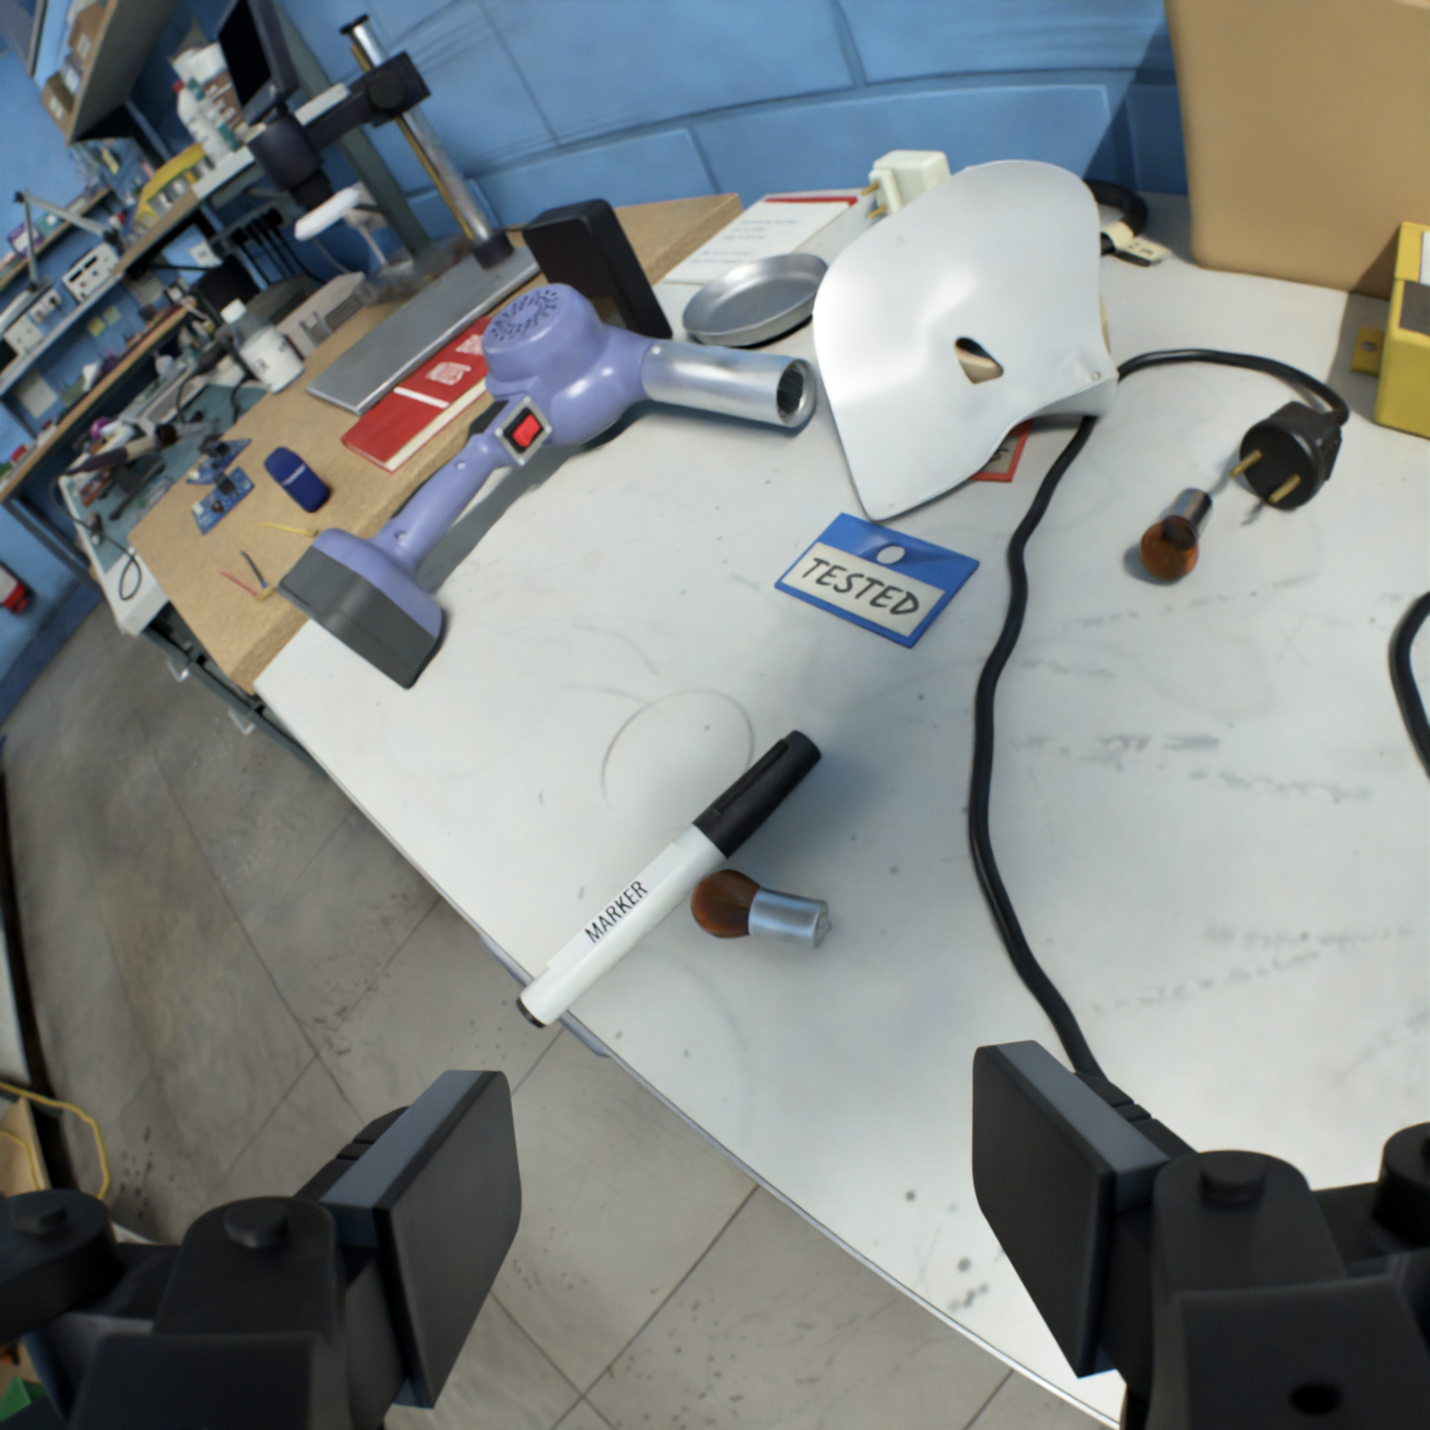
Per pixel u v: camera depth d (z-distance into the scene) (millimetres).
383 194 950
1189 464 306
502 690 386
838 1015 237
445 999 1323
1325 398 284
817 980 246
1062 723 265
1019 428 353
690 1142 1033
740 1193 967
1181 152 411
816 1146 216
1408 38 200
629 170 738
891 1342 788
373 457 576
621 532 424
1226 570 271
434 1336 58
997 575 312
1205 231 359
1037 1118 69
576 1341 906
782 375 410
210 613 572
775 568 363
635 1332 893
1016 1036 213
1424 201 258
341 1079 1299
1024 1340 163
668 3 536
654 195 750
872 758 286
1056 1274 61
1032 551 312
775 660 331
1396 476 260
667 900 270
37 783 2608
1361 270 312
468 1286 68
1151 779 240
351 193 630
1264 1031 184
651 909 268
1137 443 324
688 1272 925
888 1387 755
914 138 533
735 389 393
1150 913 217
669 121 655
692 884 273
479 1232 74
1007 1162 77
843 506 370
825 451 400
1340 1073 168
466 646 419
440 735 385
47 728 2871
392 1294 55
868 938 248
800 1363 806
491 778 354
